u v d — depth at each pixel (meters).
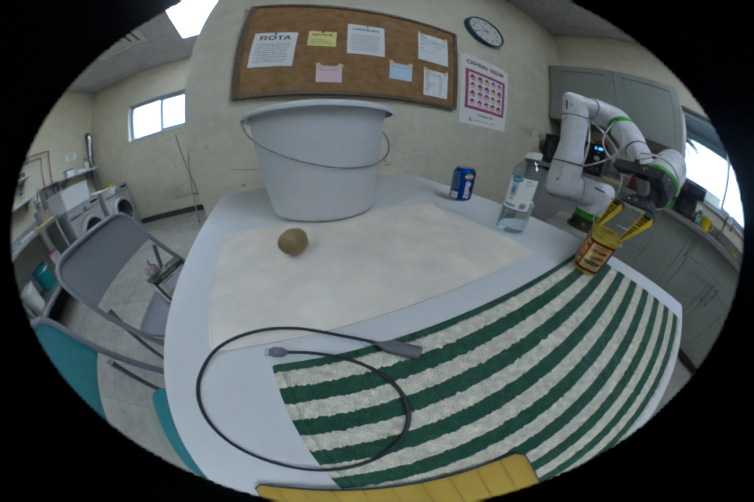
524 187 0.325
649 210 0.178
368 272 0.272
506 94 0.824
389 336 0.183
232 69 0.357
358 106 0.274
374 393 0.119
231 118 0.491
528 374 0.120
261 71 0.403
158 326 0.363
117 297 0.744
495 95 0.808
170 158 1.720
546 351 0.140
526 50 0.593
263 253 0.305
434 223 0.419
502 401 0.098
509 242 0.352
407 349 0.153
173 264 0.481
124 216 0.409
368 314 0.206
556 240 0.369
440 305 0.222
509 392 0.105
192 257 0.286
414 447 0.064
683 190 0.334
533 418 0.069
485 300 0.226
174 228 1.803
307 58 0.425
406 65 0.558
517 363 0.135
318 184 0.346
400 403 0.109
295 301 0.218
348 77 0.536
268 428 0.073
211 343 0.145
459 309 0.215
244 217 0.444
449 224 0.416
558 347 0.141
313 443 0.064
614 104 0.523
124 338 0.491
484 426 0.075
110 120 0.782
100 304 0.608
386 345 0.158
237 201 0.560
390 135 0.779
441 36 0.464
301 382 0.125
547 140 1.120
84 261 0.204
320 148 0.302
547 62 0.698
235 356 0.141
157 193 1.869
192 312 0.181
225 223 0.413
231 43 0.260
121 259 0.351
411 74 0.596
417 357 0.147
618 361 0.089
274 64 0.400
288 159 0.309
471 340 0.169
